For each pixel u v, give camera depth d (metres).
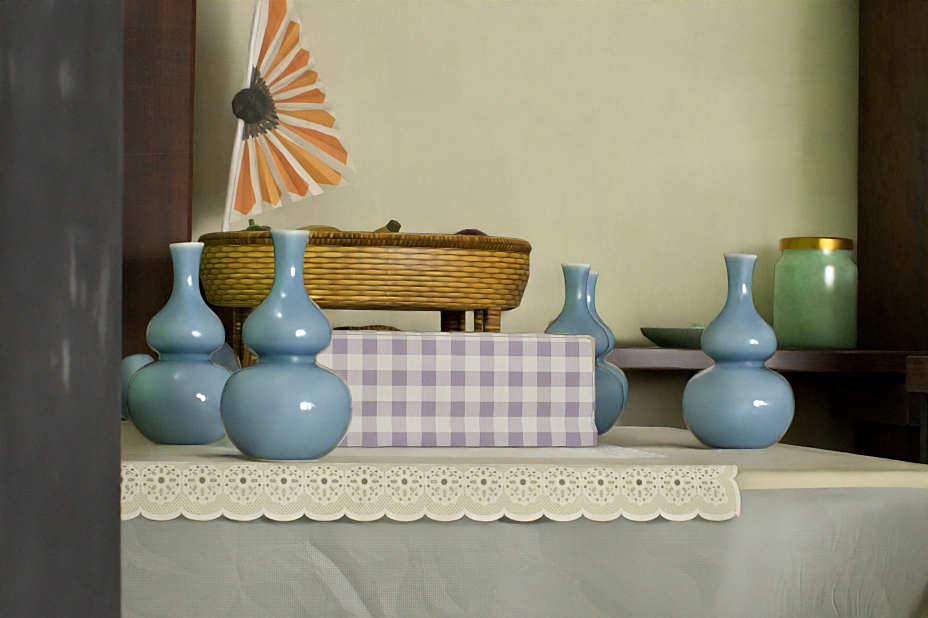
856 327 2.484
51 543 0.409
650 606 1.396
